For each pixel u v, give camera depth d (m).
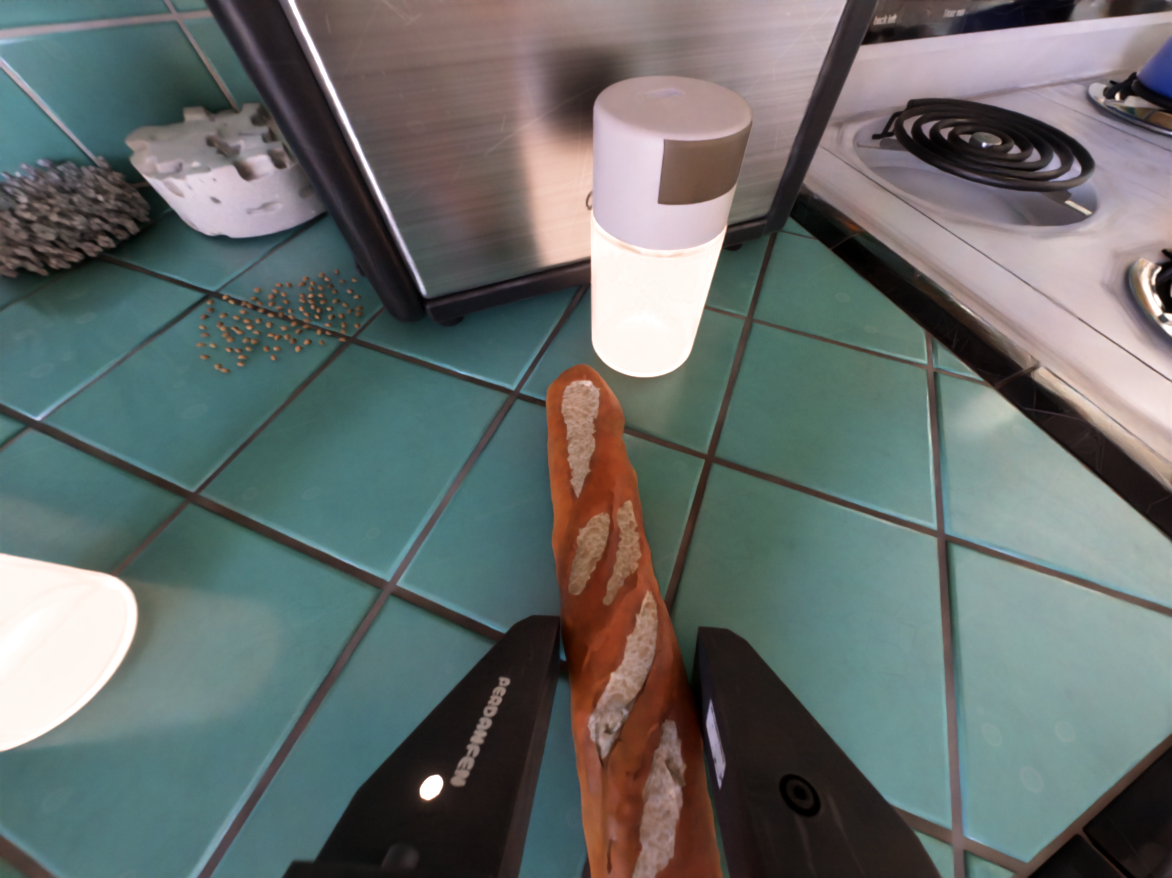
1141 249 0.298
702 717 0.119
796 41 0.171
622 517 0.147
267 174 0.247
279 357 0.215
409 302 0.198
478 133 0.152
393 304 0.195
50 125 0.261
